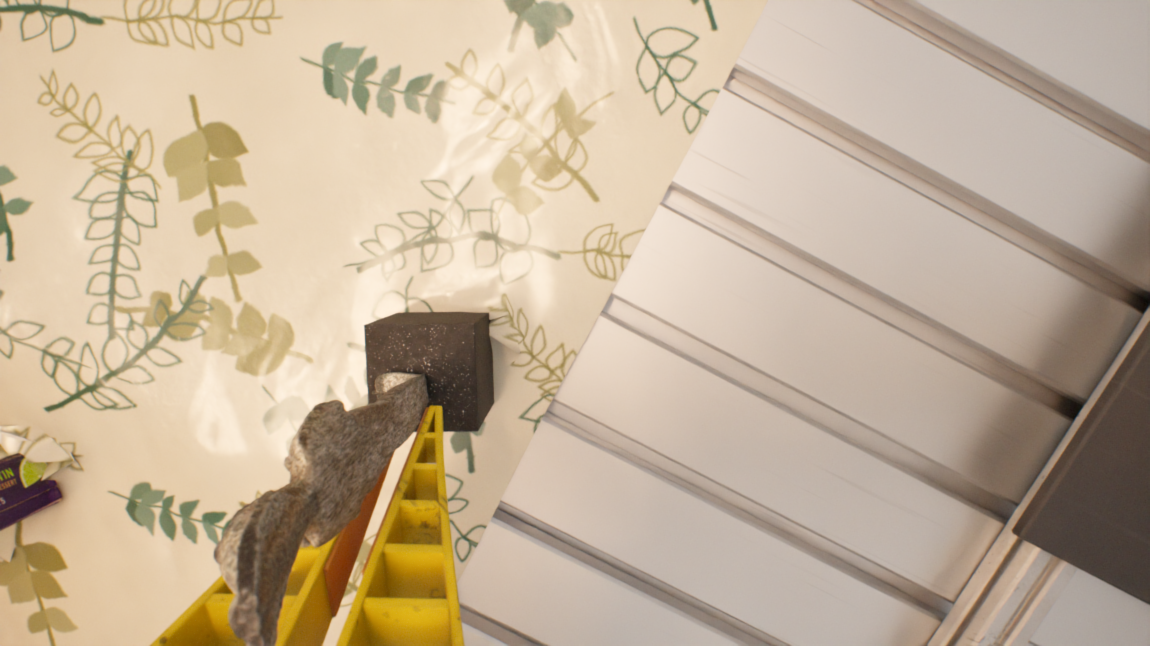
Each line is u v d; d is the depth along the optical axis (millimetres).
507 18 236
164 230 249
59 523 268
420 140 243
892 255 246
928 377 252
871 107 239
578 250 247
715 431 257
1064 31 233
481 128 242
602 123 241
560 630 271
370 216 248
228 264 251
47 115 242
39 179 242
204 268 251
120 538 268
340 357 256
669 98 239
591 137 242
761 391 267
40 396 249
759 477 259
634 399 256
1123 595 262
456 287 250
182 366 252
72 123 241
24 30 241
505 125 242
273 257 251
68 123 241
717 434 257
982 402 253
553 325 249
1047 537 232
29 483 252
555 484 262
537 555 266
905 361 251
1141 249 243
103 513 267
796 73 238
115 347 248
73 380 248
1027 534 232
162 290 250
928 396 253
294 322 254
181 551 268
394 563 141
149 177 247
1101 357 249
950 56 236
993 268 246
